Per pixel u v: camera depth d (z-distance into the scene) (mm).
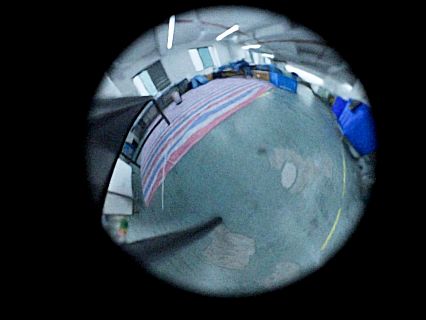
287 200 325
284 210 296
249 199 394
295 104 754
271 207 336
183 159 612
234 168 503
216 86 1577
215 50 1230
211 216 369
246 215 346
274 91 1012
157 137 983
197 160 580
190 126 803
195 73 2234
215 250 177
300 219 192
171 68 1028
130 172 554
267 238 201
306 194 284
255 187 422
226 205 398
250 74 1633
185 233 91
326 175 244
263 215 322
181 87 2079
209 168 533
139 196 459
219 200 420
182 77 1961
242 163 508
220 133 662
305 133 505
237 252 156
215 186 467
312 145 432
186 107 1182
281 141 525
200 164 559
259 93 966
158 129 1156
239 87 1225
